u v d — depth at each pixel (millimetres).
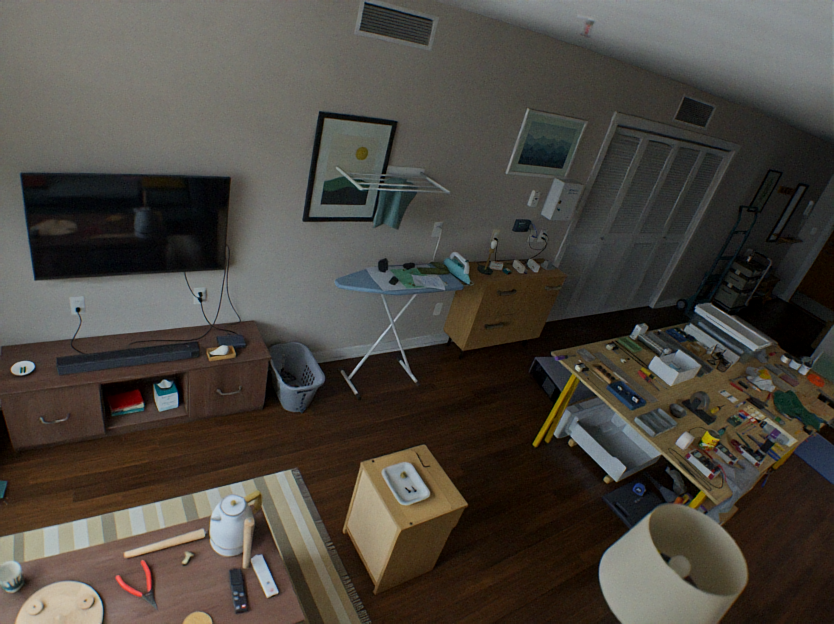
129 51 2099
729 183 5483
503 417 3700
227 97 2427
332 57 2577
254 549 1946
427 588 2426
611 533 2982
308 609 2194
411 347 4173
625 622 1237
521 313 4201
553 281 4182
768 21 582
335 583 2332
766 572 2946
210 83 2350
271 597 1800
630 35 1408
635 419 2666
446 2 2565
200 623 1644
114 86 2145
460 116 3187
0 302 2377
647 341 3415
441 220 3601
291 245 3091
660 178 4765
